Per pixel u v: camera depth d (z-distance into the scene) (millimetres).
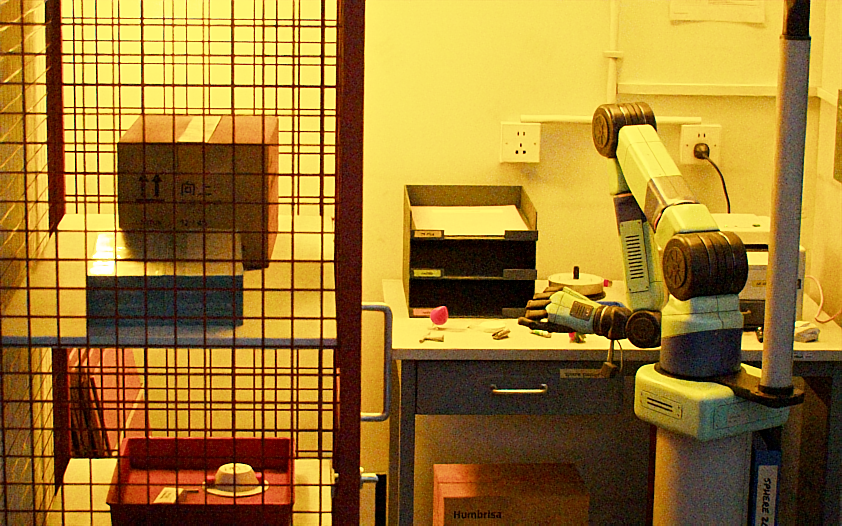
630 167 3739
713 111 4492
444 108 4467
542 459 4652
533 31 4438
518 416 4627
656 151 3738
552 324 3855
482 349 3947
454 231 4188
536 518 4241
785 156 3355
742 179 4528
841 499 4300
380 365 4589
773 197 3385
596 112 3832
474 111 4471
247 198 3204
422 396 3982
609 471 4665
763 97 4489
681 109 4488
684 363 3555
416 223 4264
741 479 3587
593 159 4505
